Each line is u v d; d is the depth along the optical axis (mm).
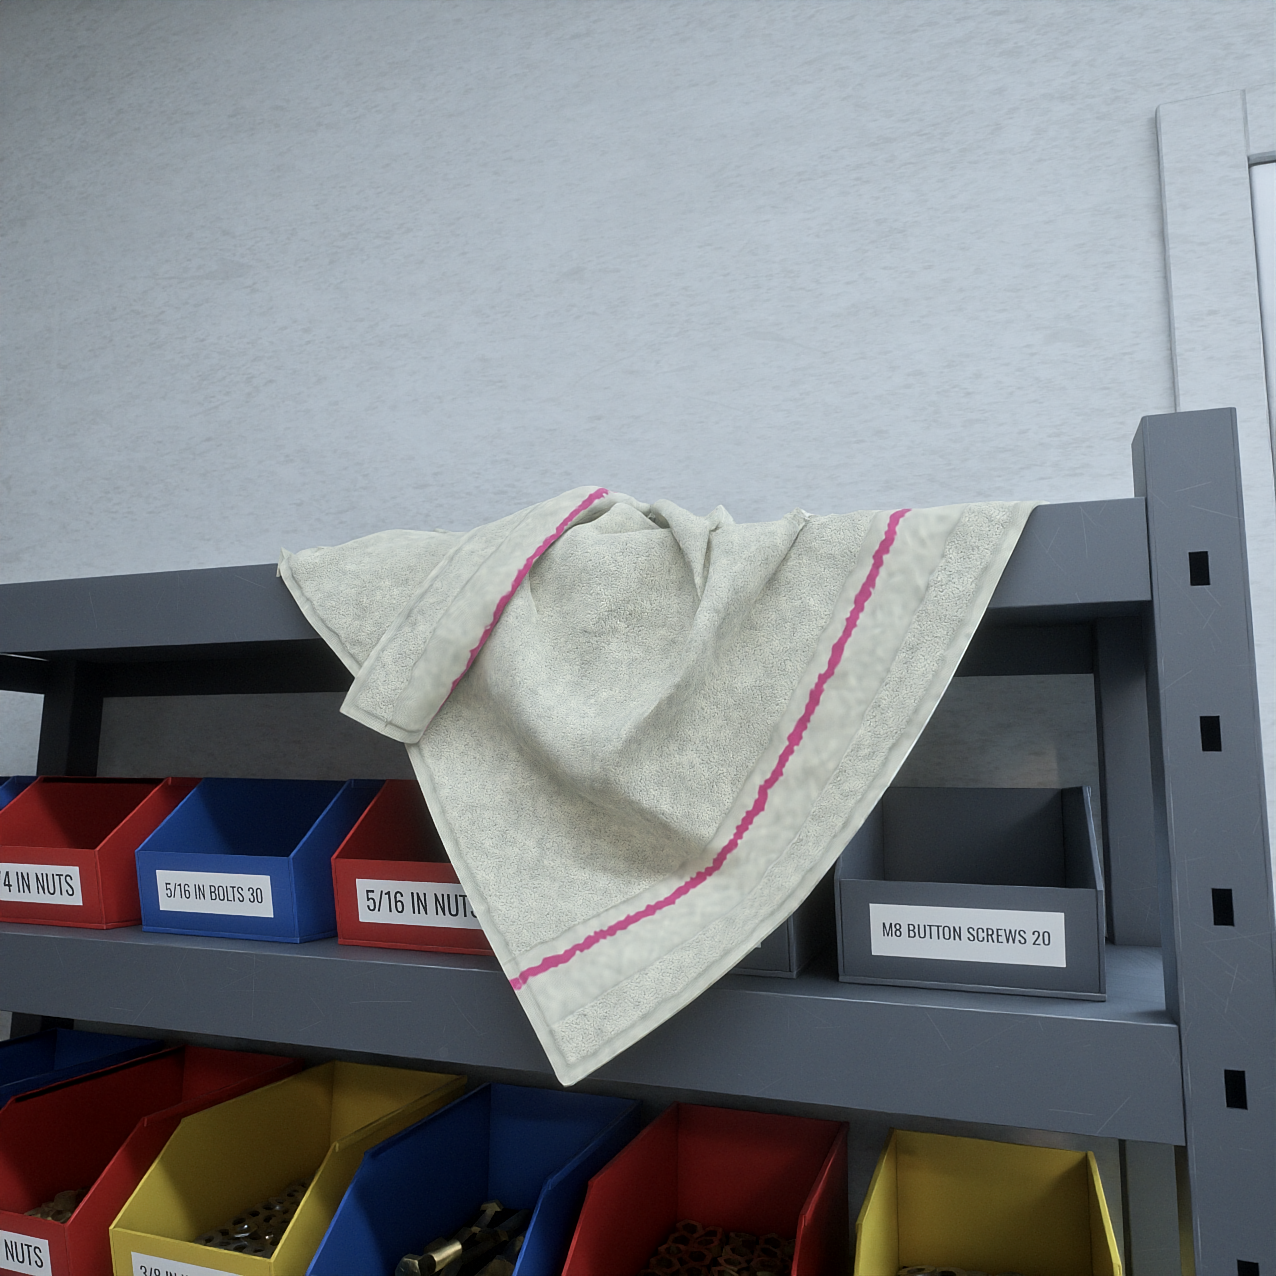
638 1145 677
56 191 1235
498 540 578
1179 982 440
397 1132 731
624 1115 729
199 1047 905
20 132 1273
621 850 543
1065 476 795
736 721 522
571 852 549
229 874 650
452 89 1053
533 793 565
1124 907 681
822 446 865
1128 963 604
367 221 1066
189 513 1090
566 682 549
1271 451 748
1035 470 803
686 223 939
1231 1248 420
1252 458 742
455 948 607
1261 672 720
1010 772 778
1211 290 768
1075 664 745
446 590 568
